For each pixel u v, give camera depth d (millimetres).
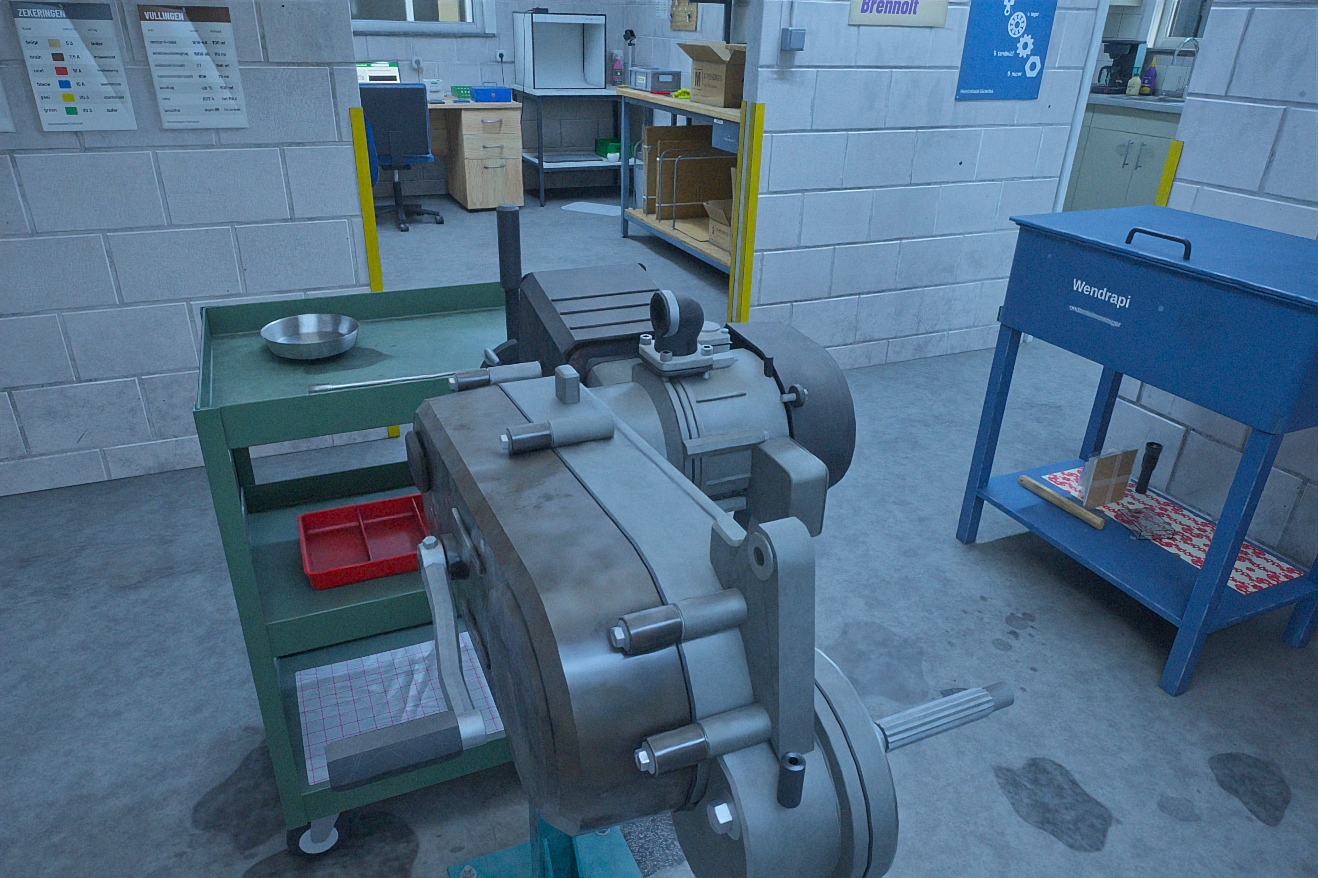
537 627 388
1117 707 1881
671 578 408
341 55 2427
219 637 2007
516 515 458
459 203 6532
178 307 2524
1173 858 1542
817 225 3294
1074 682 1949
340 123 2496
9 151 2221
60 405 2505
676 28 6050
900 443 3027
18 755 1680
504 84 6704
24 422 2486
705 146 5245
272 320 1489
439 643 476
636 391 668
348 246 2643
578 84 6761
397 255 5122
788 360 692
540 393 622
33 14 2121
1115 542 2143
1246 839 1583
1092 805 1642
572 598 394
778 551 358
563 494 476
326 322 1453
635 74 5215
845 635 2075
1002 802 1643
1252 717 1865
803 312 3436
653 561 414
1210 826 1606
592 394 622
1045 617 2160
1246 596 1953
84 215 2338
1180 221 2091
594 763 376
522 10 6538
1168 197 2368
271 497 1617
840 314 3515
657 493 475
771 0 2860
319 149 2502
